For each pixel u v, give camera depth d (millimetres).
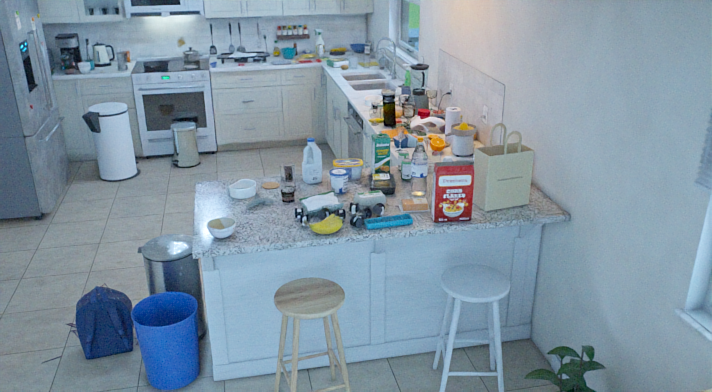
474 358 3690
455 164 3147
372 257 3425
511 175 3284
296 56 7140
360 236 3069
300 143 7195
